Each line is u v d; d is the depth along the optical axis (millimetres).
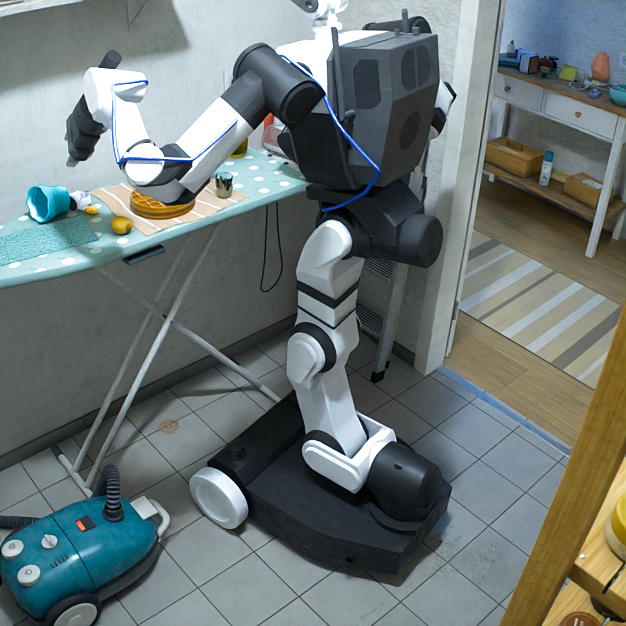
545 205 3965
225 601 1886
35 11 1641
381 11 2199
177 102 2067
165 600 1879
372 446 1923
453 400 2593
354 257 1728
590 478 623
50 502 2140
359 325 1842
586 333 2948
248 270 2616
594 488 623
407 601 1898
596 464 611
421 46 1397
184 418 2479
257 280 2674
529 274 3326
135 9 1825
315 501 1979
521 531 2099
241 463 2033
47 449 2326
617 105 3092
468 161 2226
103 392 2407
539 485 2254
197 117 2143
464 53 2004
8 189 1829
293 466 2086
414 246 1469
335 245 1558
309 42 1390
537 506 2181
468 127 2139
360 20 2283
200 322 2573
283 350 2809
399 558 1852
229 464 2028
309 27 2263
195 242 2379
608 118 3111
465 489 2241
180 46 1979
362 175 1428
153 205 1799
